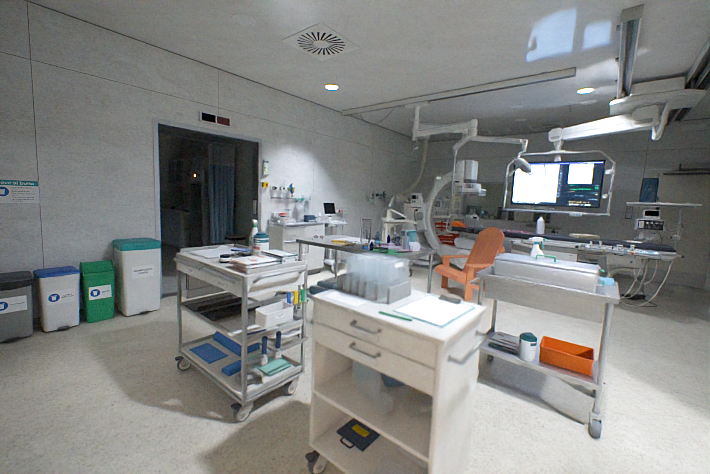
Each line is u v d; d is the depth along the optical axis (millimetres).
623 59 3230
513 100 4960
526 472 1606
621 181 6209
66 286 2939
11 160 2836
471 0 2549
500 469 1617
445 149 8446
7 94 2779
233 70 4234
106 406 1954
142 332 2976
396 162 7806
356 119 6465
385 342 1220
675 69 3628
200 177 6120
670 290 5416
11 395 2017
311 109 5505
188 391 2134
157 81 3656
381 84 4514
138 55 3490
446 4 2615
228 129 4377
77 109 3145
